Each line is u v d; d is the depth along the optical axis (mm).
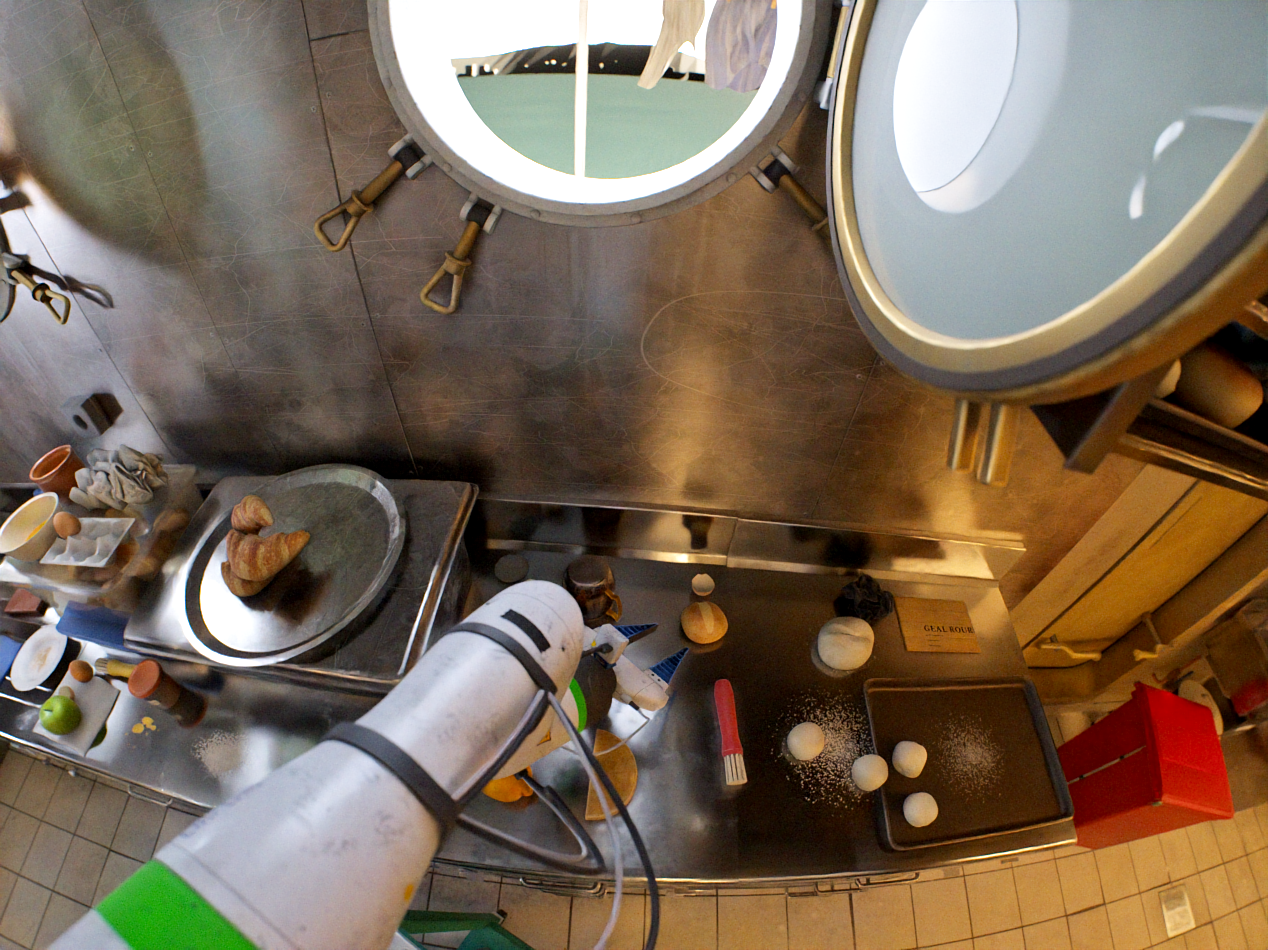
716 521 931
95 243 431
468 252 533
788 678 875
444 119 427
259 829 176
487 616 394
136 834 1170
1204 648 1429
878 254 347
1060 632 1537
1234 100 87
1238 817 1560
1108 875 1438
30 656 655
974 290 251
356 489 770
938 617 982
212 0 261
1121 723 1326
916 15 228
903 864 689
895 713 848
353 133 411
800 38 341
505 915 1260
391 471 853
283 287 554
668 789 740
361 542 706
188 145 373
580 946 1266
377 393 717
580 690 562
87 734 612
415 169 443
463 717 310
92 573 674
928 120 252
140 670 643
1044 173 179
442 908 1275
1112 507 877
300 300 575
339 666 585
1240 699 1142
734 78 1074
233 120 365
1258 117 82
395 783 245
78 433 658
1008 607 1184
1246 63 78
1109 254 158
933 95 240
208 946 127
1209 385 254
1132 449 243
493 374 702
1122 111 128
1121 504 868
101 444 735
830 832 716
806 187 488
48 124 296
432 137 413
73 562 525
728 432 791
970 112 214
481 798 698
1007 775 785
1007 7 160
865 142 332
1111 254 157
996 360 232
